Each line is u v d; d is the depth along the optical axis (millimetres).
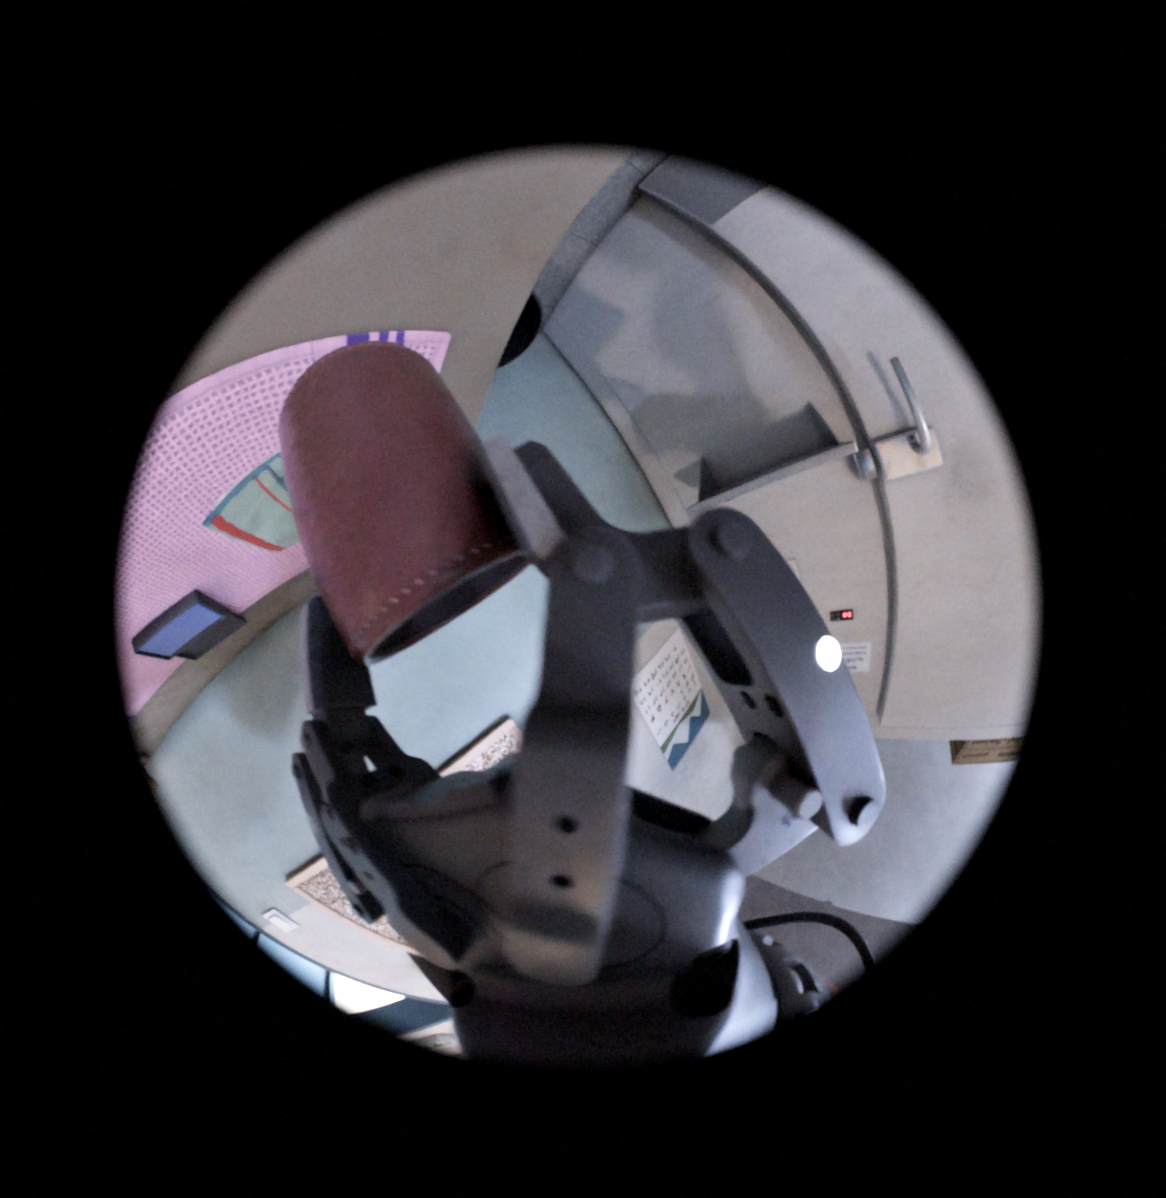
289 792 188
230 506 60
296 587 226
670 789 710
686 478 687
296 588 227
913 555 242
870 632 432
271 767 179
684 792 756
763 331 264
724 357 377
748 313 252
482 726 430
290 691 238
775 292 165
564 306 501
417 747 357
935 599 213
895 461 193
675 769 730
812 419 328
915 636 281
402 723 350
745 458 519
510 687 472
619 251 262
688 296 300
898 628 322
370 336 61
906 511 224
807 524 482
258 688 198
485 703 441
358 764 51
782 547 572
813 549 499
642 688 665
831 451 237
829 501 404
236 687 166
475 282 64
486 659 454
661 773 689
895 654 343
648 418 644
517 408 541
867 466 262
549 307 511
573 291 439
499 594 482
